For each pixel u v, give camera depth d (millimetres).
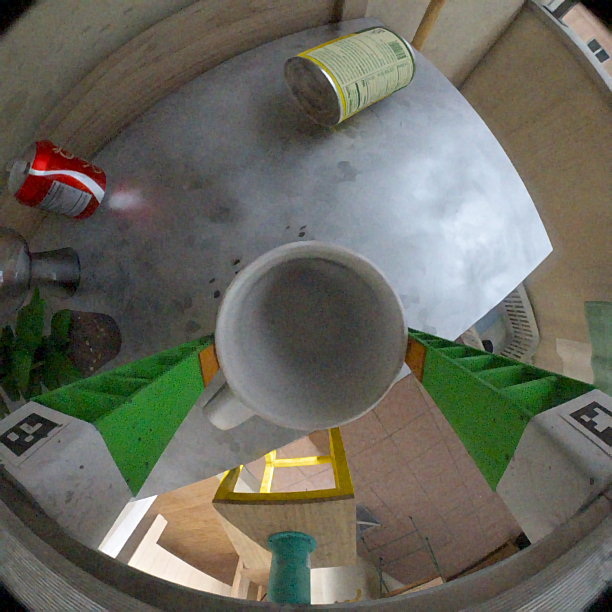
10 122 81
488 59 367
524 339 1028
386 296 110
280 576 325
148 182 206
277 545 422
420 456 1153
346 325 205
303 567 357
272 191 209
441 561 1283
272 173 207
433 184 208
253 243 213
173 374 73
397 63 137
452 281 216
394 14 212
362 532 1213
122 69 130
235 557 1244
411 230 212
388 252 214
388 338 120
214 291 216
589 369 384
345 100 151
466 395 60
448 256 214
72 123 143
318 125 203
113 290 216
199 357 93
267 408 113
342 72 132
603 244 386
